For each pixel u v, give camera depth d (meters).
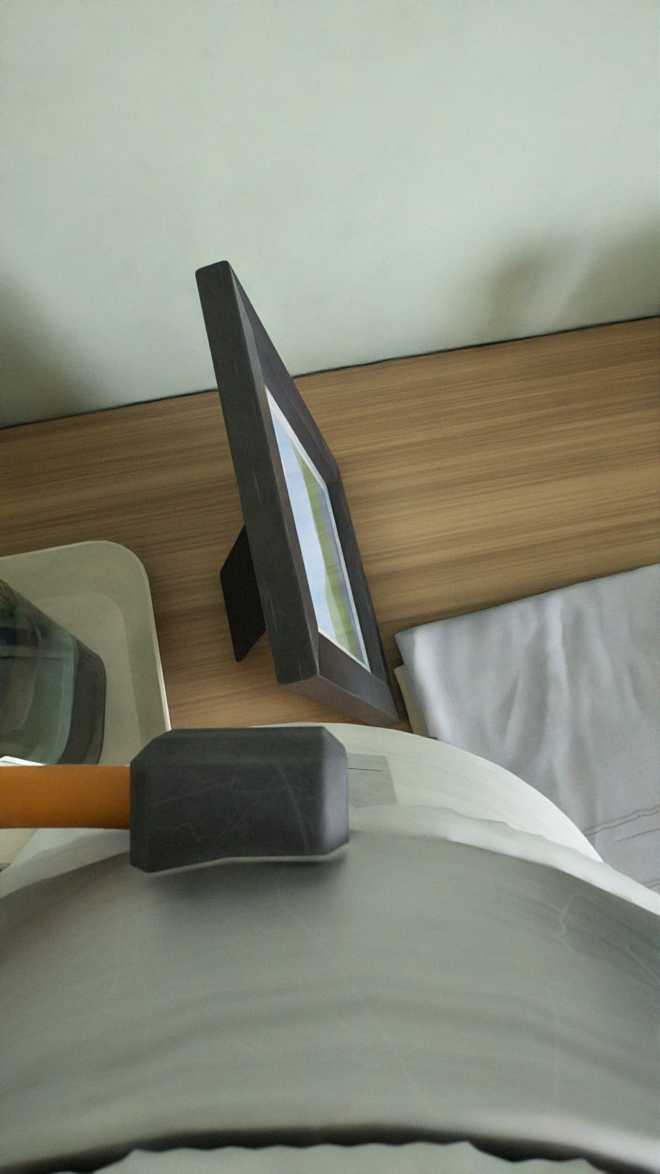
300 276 0.438
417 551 0.494
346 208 0.395
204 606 0.482
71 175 0.344
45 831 0.089
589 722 0.450
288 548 0.273
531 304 0.508
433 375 0.530
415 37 0.314
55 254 0.386
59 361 0.467
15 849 0.436
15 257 0.382
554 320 0.531
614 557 0.494
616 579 0.469
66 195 0.353
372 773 0.082
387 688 0.439
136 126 0.327
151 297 0.430
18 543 0.493
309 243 0.414
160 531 0.496
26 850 0.088
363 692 0.347
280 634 0.266
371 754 0.088
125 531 0.496
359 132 0.353
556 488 0.507
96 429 0.516
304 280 0.442
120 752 0.452
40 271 0.394
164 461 0.510
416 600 0.484
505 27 0.318
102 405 0.521
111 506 0.501
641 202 0.435
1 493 0.502
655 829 0.434
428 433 0.517
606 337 0.540
